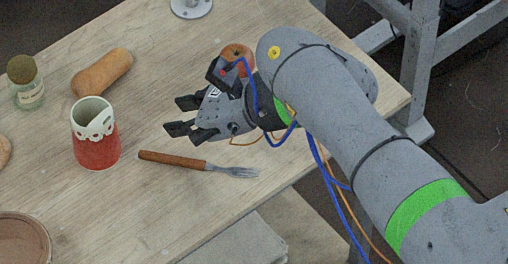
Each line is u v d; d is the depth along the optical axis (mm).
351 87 1848
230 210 2294
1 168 2333
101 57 2467
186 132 2164
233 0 2533
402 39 3504
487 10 3118
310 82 1851
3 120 2397
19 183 2327
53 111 2405
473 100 3401
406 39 3044
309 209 2978
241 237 2858
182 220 2285
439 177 1730
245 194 2310
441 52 3116
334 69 1861
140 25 2505
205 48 2474
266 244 2850
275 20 2507
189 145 2364
